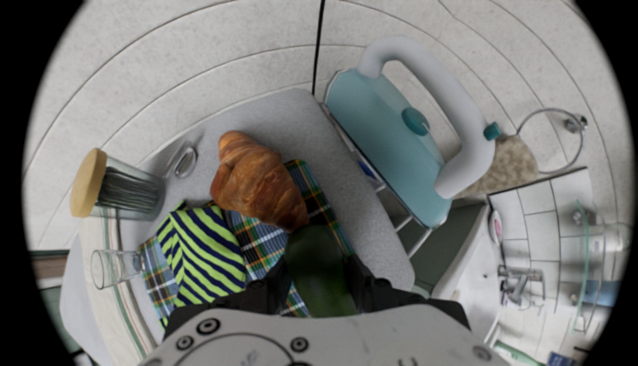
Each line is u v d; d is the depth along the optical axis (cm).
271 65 18.2
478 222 25.2
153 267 7.3
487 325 17.2
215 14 5.9
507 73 10.5
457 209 40.7
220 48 10.6
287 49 16.6
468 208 35.3
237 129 14.8
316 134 16.4
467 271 31.8
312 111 17.5
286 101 17.3
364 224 14.4
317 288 7.2
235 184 8.3
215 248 9.6
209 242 9.5
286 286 7.8
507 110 15.0
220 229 10.5
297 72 22.5
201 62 10.5
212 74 13.3
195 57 9.2
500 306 18.0
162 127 13.5
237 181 8.3
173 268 8.1
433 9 11.3
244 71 16.5
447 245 28.6
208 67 11.9
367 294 6.1
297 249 7.5
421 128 11.7
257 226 12.1
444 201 12.7
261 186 9.0
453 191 10.6
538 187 11.8
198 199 11.5
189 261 8.7
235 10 6.8
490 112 19.7
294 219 10.1
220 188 7.7
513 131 15.6
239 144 9.9
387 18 14.5
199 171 12.4
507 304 15.7
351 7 11.7
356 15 13.4
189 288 7.9
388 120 12.9
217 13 6.0
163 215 9.8
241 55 13.5
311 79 25.9
